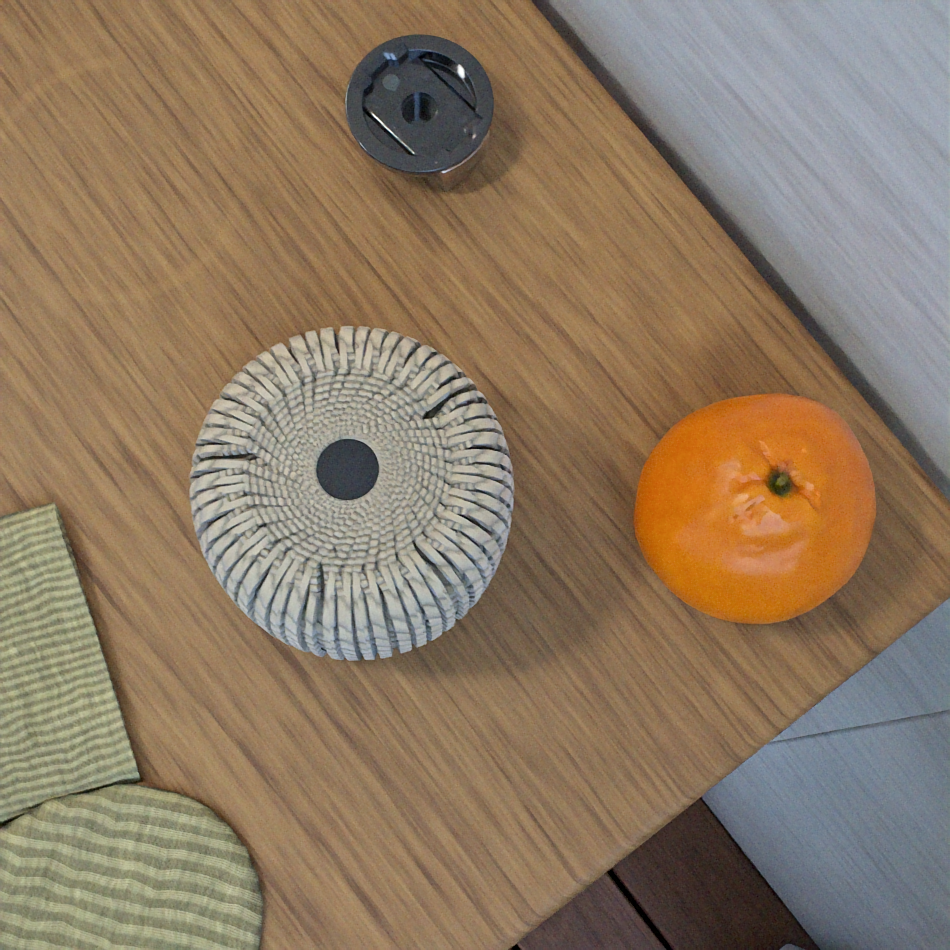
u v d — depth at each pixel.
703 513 0.374
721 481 0.372
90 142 0.438
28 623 0.406
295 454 0.349
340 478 0.349
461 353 0.428
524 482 0.421
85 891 0.394
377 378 0.352
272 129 0.440
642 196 0.438
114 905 0.394
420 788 0.405
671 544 0.381
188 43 0.444
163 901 0.394
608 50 0.468
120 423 0.423
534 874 0.402
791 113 0.396
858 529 0.381
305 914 0.399
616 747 0.408
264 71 0.443
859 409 0.427
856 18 0.342
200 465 0.353
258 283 0.431
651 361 0.429
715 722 0.410
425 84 0.430
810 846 0.994
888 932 0.956
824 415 0.384
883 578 0.418
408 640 0.365
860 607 0.416
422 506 0.347
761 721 0.410
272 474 0.348
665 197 0.438
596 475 0.422
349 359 0.354
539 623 0.414
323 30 0.446
